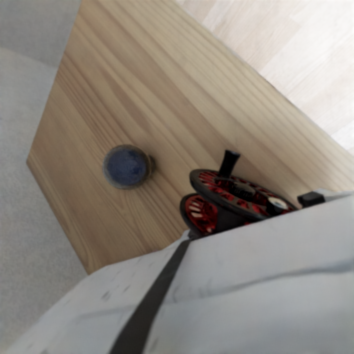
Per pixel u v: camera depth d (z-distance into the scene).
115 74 0.247
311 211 0.064
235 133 0.178
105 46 0.248
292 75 0.556
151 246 0.260
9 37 0.674
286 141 0.158
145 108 0.229
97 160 0.293
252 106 0.167
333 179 0.145
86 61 0.272
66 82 0.305
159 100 0.217
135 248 0.278
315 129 0.146
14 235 0.329
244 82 0.168
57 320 0.062
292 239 0.053
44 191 0.404
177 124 0.210
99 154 0.288
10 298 0.275
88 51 0.267
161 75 0.211
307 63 0.534
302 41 0.532
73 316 0.061
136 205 0.263
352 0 0.470
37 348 0.051
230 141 0.182
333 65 0.506
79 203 0.339
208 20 0.656
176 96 0.205
